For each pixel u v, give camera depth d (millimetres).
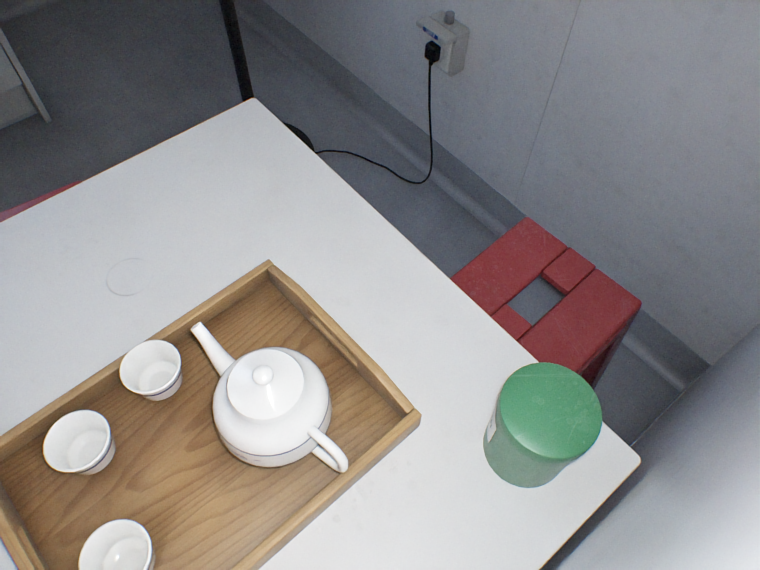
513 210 1633
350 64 1874
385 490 599
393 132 1891
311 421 544
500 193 1641
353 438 618
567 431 517
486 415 644
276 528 569
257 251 751
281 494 586
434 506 592
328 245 759
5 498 567
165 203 788
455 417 642
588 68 1199
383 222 781
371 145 1893
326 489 567
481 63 1425
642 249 1351
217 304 677
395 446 618
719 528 238
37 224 764
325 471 599
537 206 1551
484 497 598
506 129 1483
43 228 761
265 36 2170
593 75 1199
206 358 661
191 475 593
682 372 1464
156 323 693
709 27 975
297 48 2076
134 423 620
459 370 672
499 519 588
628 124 1198
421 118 1737
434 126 1709
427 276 738
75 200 787
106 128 1901
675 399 1354
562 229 1524
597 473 614
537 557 570
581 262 1103
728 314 1263
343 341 637
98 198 789
